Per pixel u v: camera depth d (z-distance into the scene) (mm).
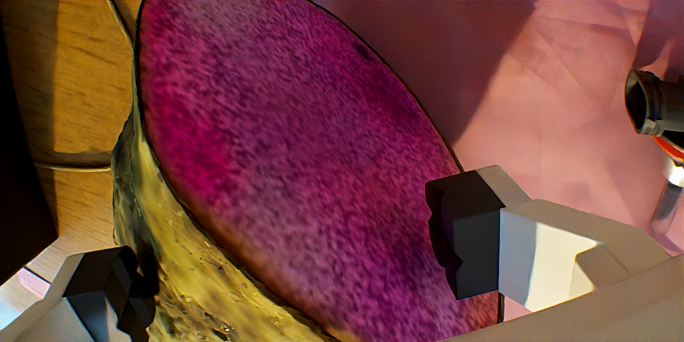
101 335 75
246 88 84
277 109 87
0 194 146
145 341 82
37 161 168
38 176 170
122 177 88
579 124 134
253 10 103
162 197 65
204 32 85
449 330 83
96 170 162
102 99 154
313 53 109
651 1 116
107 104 154
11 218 150
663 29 118
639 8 118
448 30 131
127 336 76
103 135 159
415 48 134
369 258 80
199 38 83
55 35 147
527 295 74
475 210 74
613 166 137
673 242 142
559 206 69
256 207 69
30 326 62
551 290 69
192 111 72
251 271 63
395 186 99
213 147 70
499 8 126
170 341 95
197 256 68
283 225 71
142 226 84
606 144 135
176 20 82
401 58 135
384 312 75
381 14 132
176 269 77
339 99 104
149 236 83
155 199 67
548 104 133
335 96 104
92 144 161
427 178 111
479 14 127
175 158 64
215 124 74
